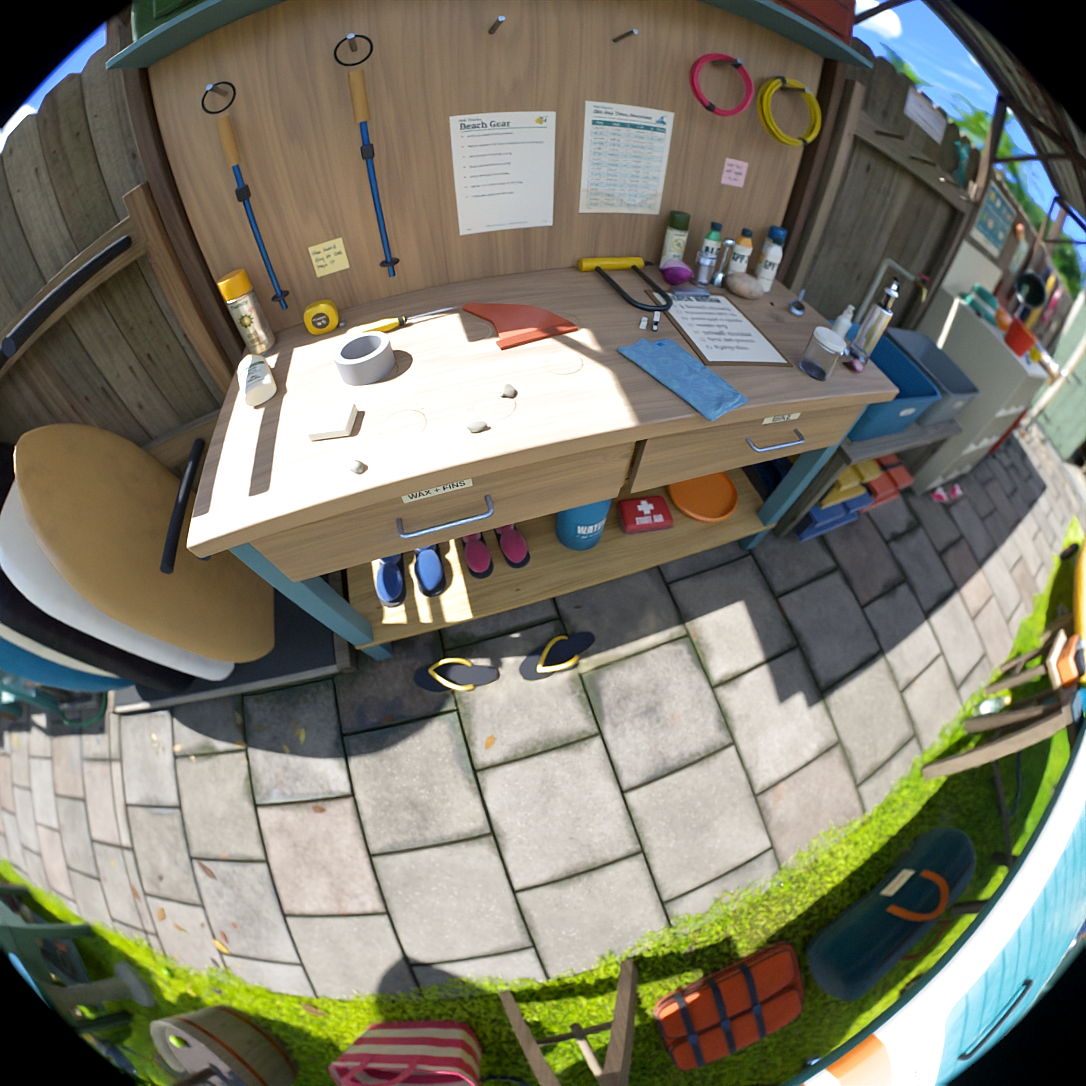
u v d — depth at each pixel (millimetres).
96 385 588
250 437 568
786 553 1446
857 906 690
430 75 386
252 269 596
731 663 1233
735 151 619
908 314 1270
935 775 880
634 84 464
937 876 547
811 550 1454
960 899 582
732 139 588
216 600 940
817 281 1065
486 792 1036
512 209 695
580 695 1189
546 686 1203
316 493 506
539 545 1247
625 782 1053
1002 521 1582
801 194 717
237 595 1048
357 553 665
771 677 1202
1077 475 2078
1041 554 1452
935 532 1517
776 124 536
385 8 222
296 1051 403
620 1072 280
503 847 952
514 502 687
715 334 716
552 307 751
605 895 873
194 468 780
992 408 1029
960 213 672
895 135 419
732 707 1158
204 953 569
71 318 412
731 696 1176
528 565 1212
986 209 627
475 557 1162
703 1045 486
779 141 546
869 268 1020
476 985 698
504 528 1213
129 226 333
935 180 559
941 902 454
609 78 449
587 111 516
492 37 337
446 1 241
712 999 597
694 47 369
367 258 693
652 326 703
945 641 1219
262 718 1097
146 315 553
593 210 736
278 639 1174
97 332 492
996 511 1622
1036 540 1514
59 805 671
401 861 911
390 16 242
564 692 1194
